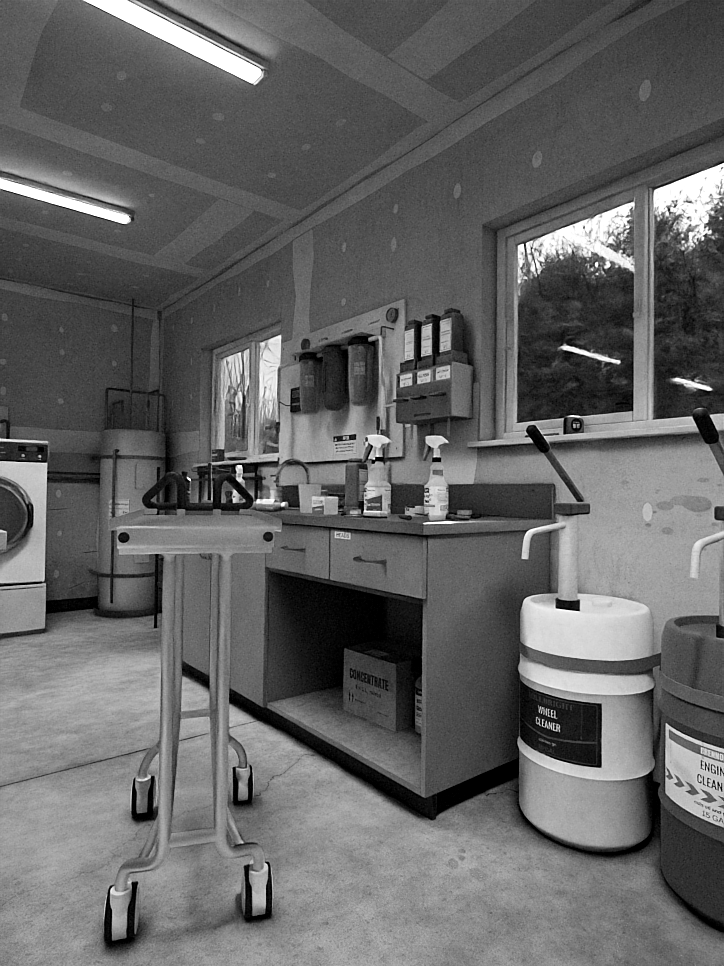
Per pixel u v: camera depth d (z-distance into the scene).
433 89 2.377
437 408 2.444
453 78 2.313
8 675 3.149
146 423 4.967
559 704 1.669
